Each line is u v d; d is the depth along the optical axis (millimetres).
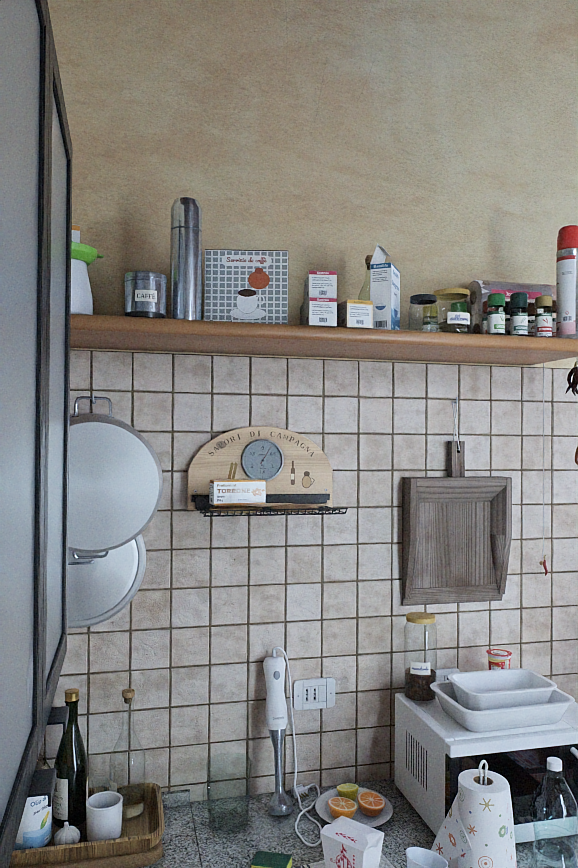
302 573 1876
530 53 2067
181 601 1797
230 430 1832
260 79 1867
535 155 2068
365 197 1937
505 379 2029
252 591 1843
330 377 1900
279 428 1841
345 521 1907
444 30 2000
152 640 1778
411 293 1968
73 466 1522
